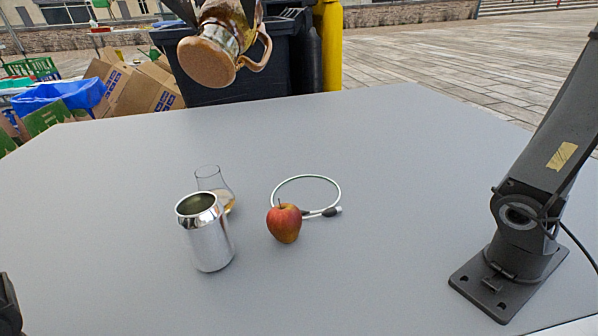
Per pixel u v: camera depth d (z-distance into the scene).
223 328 0.338
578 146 0.260
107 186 0.636
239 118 0.974
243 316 0.350
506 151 0.667
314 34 1.217
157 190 0.609
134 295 0.385
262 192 0.580
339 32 1.828
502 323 0.320
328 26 1.825
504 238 0.337
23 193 0.631
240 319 0.347
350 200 0.539
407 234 0.454
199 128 0.914
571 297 0.346
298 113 0.983
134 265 0.431
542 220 0.295
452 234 0.448
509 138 0.724
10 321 0.246
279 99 1.141
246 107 1.076
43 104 1.346
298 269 0.407
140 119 1.026
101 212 0.553
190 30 1.097
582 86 0.242
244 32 0.430
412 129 0.809
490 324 0.324
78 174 0.693
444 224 0.469
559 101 0.267
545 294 0.352
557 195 0.272
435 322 0.330
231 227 0.493
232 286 0.388
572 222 0.455
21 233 0.512
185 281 0.400
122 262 0.438
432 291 0.364
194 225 0.355
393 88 1.182
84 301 0.382
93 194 0.611
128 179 0.657
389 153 0.693
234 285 0.390
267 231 0.479
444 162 0.640
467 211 0.493
